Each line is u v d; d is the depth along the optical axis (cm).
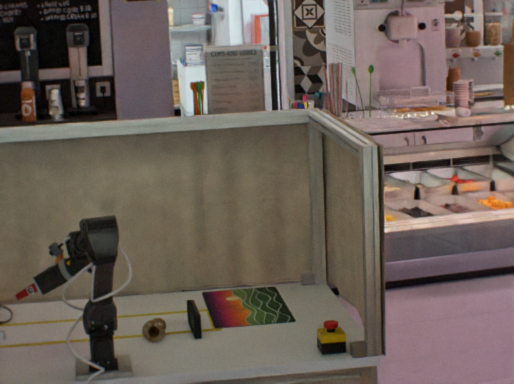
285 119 391.1
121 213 394.7
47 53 730.4
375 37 639.6
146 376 320.4
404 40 633.7
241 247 402.8
